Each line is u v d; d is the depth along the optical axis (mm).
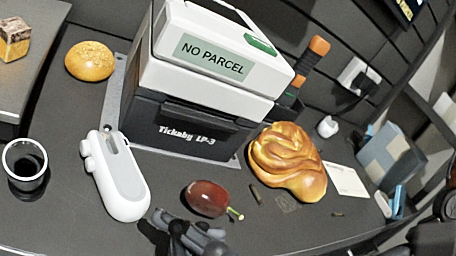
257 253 254
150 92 240
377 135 591
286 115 505
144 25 325
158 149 293
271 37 538
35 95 241
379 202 498
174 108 254
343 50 620
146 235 207
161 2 264
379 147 582
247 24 347
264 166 345
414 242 84
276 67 258
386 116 962
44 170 158
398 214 468
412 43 681
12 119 155
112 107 300
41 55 219
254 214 298
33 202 163
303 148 389
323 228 342
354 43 614
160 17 236
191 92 252
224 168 335
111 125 278
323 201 396
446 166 588
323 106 746
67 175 204
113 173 201
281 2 487
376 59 680
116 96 319
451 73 949
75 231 171
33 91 243
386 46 655
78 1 366
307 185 349
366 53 651
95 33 411
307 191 348
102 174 199
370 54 658
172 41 212
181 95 251
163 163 285
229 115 290
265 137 373
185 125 277
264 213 308
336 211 394
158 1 287
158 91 242
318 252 337
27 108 222
